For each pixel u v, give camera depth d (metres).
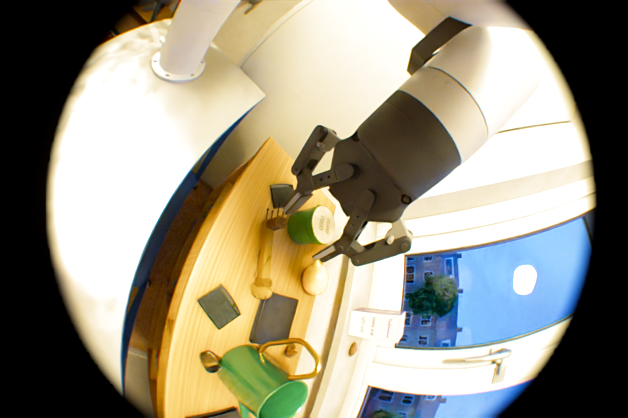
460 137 0.063
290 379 0.136
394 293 0.380
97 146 0.060
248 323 0.223
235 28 0.673
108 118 0.067
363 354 0.300
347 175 0.122
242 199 0.275
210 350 0.149
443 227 0.379
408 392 0.167
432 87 0.060
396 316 0.247
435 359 0.198
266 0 0.480
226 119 0.260
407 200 0.108
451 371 0.146
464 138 0.062
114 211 0.091
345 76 0.332
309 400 0.196
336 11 0.183
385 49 0.242
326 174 0.135
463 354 0.162
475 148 0.066
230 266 0.231
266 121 0.503
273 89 0.396
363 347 0.314
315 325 0.341
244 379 0.119
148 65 0.100
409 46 0.215
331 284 0.394
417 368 0.203
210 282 0.195
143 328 0.368
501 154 0.251
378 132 0.087
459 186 0.316
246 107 0.302
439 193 0.348
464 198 0.327
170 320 0.244
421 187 0.090
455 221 0.362
